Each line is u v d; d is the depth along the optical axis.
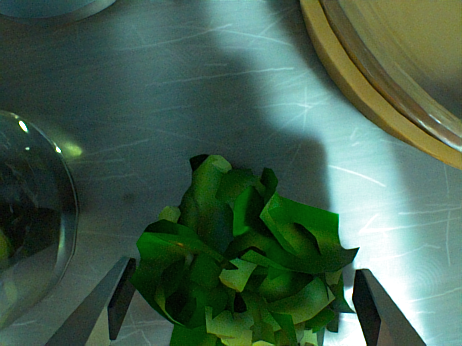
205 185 0.174
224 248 0.164
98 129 0.191
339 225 0.189
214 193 0.174
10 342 0.191
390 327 0.141
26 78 0.192
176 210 0.180
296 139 0.190
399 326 0.141
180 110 0.191
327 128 0.189
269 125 0.190
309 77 0.190
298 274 0.174
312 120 0.190
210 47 0.191
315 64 0.190
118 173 0.191
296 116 0.190
